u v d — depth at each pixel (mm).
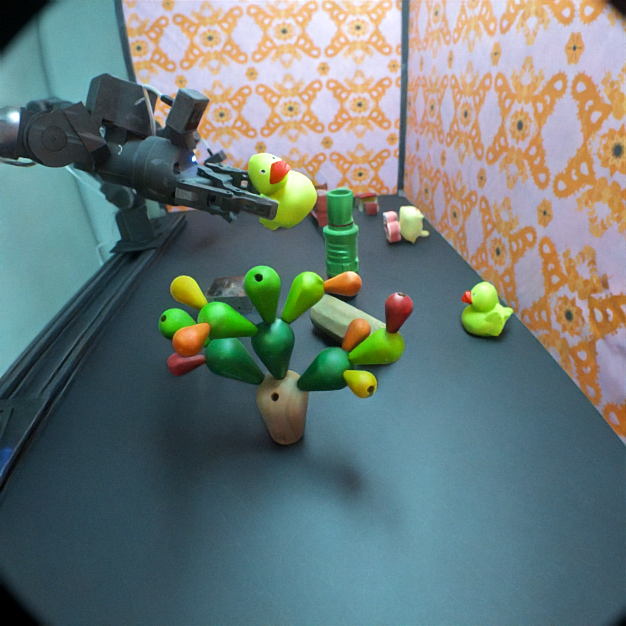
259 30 1006
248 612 285
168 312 381
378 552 325
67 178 1465
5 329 1091
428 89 935
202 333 300
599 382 440
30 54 1159
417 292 717
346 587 301
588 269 446
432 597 289
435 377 515
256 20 991
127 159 393
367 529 344
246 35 1011
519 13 497
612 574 281
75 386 533
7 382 498
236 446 434
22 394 520
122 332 651
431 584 298
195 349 291
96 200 1593
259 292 333
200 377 540
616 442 400
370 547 329
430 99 931
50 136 334
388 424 450
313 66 1074
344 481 389
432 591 293
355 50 1057
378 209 1135
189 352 289
